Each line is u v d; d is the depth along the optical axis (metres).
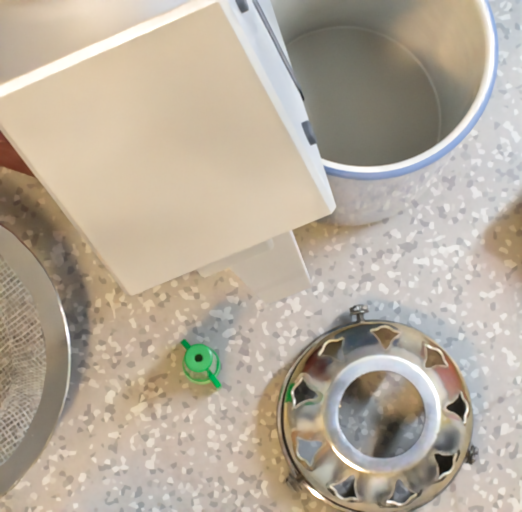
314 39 0.524
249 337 0.514
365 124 0.519
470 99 0.447
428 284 0.517
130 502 0.505
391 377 0.512
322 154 0.517
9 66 0.305
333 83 0.521
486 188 0.523
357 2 0.500
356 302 0.516
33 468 0.507
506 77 0.529
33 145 0.314
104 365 0.512
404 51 0.523
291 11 0.491
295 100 0.356
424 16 0.485
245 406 0.510
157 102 0.312
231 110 0.318
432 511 0.505
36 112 0.307
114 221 0.336
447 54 0.487
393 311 0.516
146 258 0.347
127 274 0.350
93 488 0.506
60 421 0.509
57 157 0.318
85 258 0.518
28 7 0.314
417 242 0.519
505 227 0.520
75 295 0.516
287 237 0.395
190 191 0.334
